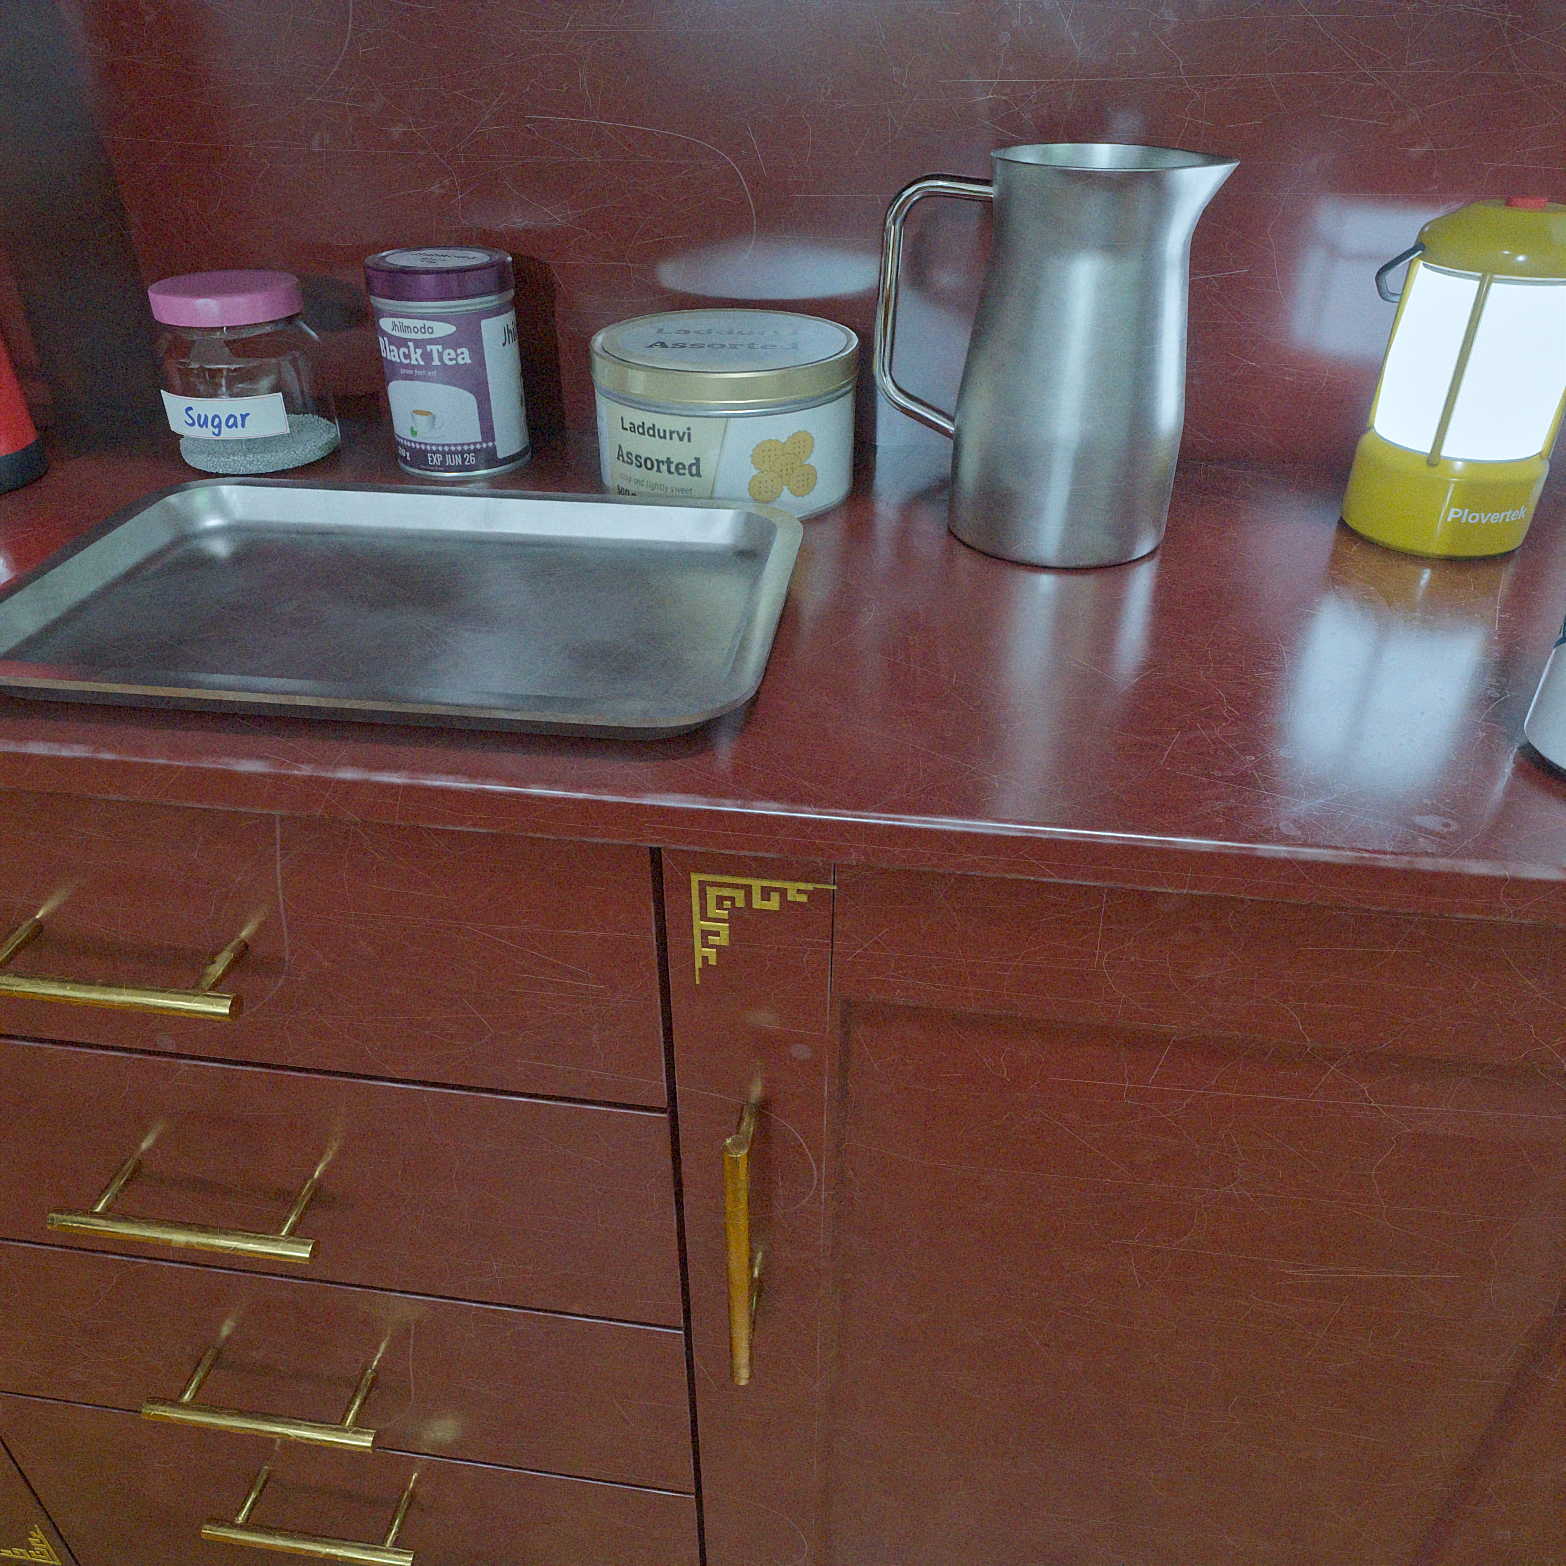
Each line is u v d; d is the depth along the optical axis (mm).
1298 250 729
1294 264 733
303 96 760
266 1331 728
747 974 523
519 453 779
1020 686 543
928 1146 566
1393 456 658
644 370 658
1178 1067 525
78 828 532
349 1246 670
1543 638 585
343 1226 661
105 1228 618
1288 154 703
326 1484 820
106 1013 595
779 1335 659
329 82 753
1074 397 604
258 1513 856
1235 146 705
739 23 706
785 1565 792
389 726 512
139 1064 612
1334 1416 632
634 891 508
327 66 749
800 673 552
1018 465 629
